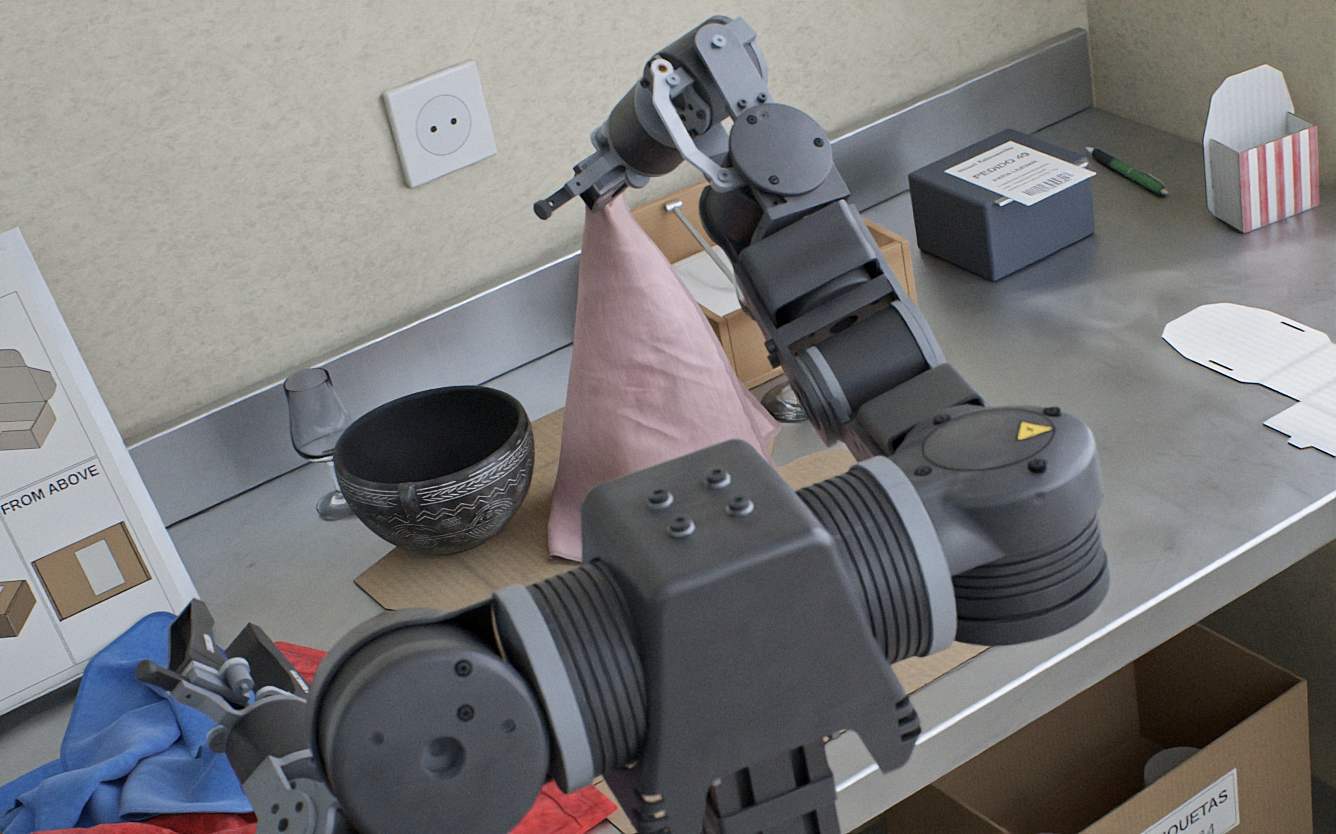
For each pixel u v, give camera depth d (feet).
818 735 3.624
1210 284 6.284
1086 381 5.939
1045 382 5.966
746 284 4.437
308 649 5.394
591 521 3.613
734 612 3.448
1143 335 6.099
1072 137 7.240
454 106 6.138
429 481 5.383
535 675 3.433
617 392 5.388
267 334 6.094
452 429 5.823
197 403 6.047
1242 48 6.878
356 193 6.095
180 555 5.875
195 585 5.740
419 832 3.407
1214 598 5.206
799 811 3.781
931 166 6.612
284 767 4.155
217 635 5.530
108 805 4.813
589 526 3.624
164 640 5.479
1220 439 5.606
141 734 5.071
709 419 5.459
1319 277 6.225
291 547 5.827
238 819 4.777
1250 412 5.691
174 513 5.999
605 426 5.446
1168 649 7.783
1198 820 7.153
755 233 4.432
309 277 6.105
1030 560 3.666
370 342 6.159
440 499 5.401
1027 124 7.279
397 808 3.389
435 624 3.562
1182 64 7.134
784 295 4.362
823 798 3.789
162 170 5.752
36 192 5.582
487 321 6.352
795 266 4.375
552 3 6.233
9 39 5.408
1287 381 5.777
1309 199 6.558
